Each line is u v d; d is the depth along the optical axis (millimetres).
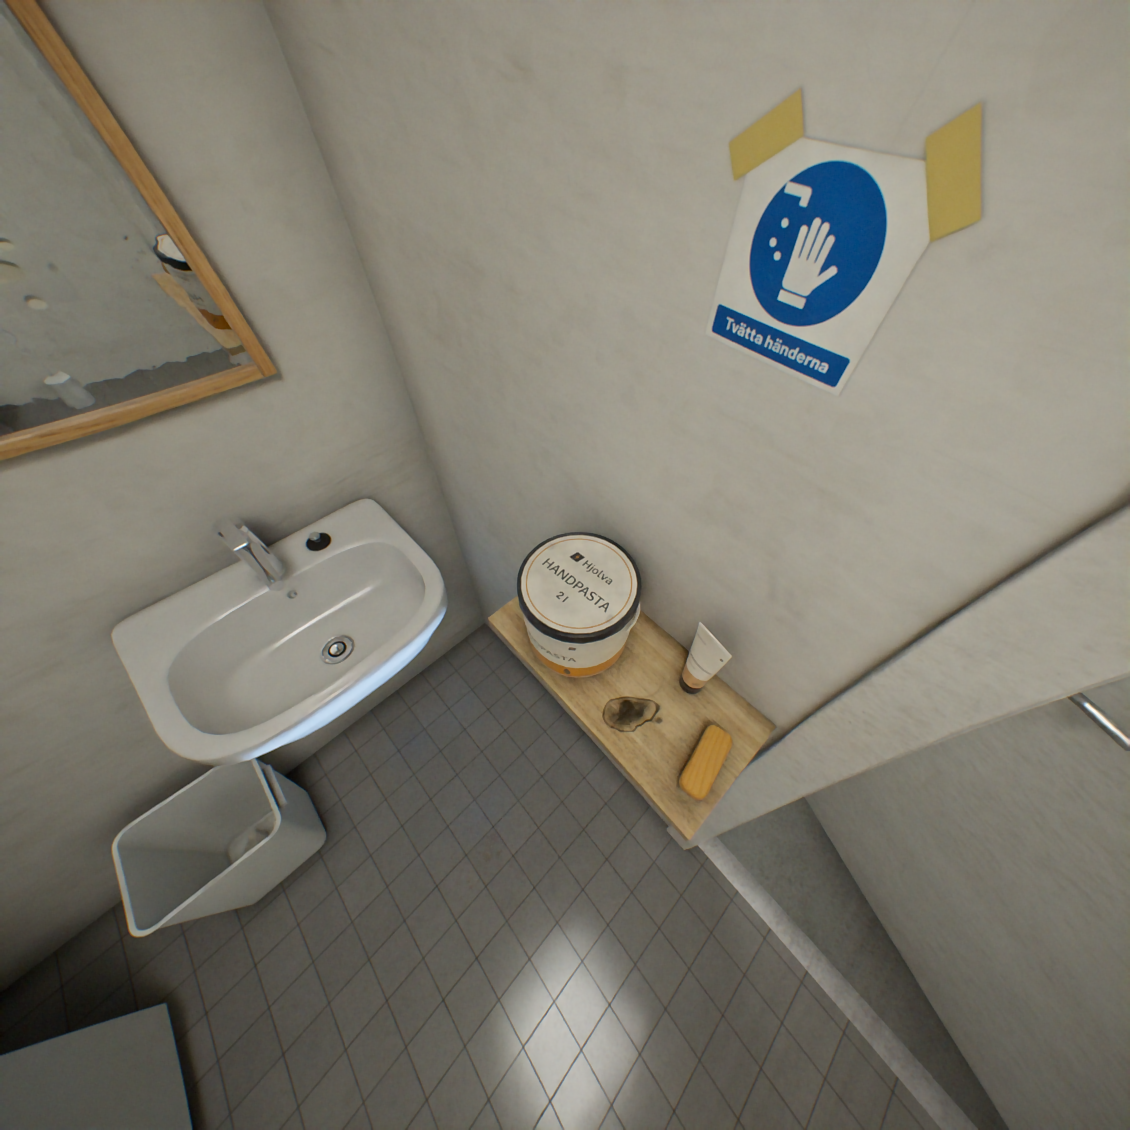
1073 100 231
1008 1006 1083
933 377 308
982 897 1039
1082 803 807
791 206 313
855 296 313
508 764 1600
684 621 701
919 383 315
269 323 797
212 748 790
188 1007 1313
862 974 1332
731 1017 1279
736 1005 1291
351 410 972
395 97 541
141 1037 1178
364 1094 1220
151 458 805
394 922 1378
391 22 491
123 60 595
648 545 655
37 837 1126
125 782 1181
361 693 929
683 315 410
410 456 1140
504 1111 1200
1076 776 800
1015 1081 1143
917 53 252
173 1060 1210
